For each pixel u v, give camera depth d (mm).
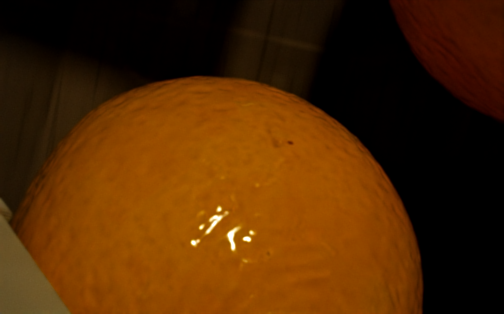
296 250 89
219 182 91
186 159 93
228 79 111
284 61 151
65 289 90
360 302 92
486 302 166
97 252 90
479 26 98
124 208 91
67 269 91
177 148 94
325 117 109
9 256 80
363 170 102
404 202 160
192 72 150
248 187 91
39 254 94
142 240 89
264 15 149
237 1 148
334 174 97
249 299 87
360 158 104
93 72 148
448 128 157
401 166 158
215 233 88
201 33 148
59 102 148
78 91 148
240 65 150
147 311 87
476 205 161
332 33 151
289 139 98
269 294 87
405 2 112
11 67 146
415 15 111
